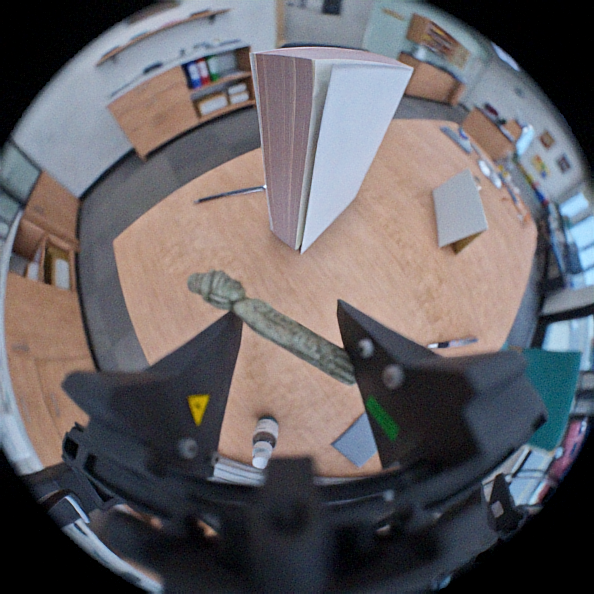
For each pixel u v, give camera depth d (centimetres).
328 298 25.5
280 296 25.4
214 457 5.2
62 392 44.8
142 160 123.2
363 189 29.2
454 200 24.3
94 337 92.5
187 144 125.3
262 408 22.6
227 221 27.3
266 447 15.2
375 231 27.6
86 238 107.0
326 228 27.4
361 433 22.0
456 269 27.1
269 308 8.3
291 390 23.2
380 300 25.6
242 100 124.3
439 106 183.7
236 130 128.4
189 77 76.4
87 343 87.1
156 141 109.5
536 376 27.6
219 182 28.8
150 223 27.2
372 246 27.1
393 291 25.9
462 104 219.0
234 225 27.2
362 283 26.0
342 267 26.3
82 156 76.3
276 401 22.9
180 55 53.2
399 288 26.0
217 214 27.5
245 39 62.8
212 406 6.3
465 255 27.8
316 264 26.3
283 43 24.1
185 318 24.5
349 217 27.9
